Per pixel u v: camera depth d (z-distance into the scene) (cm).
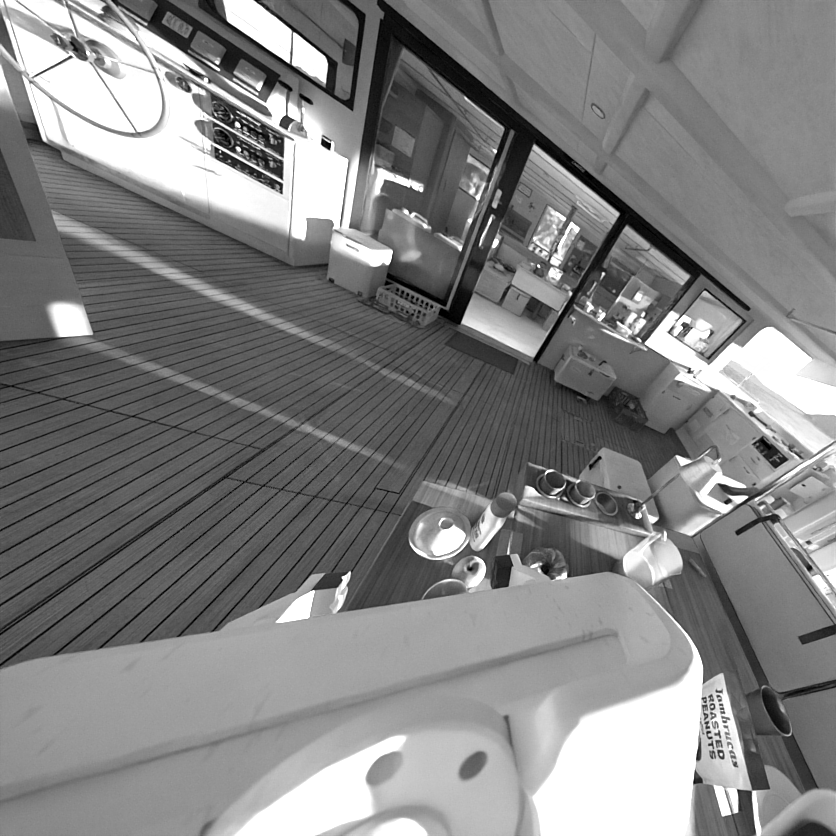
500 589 12.1
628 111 121.8
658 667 8.1
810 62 63.9
